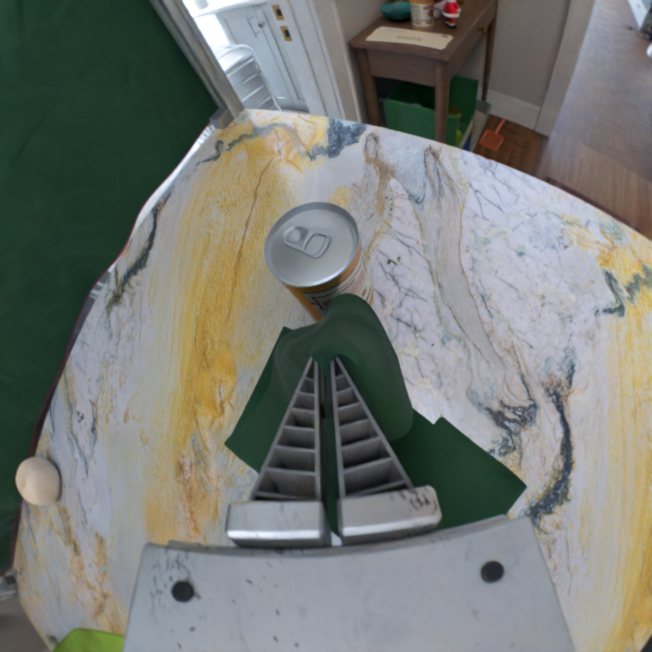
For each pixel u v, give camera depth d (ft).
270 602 0.183
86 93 0.868
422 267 1.022
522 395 0.832
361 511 0.251
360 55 2.453
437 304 0.976
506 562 0.185
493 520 0.248
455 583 0.181
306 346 0.572
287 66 4.411
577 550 0.627
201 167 1.457
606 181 3.776
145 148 1.289
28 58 0.567
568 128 4.221
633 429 0.685
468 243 1.006
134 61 0.967
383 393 0.516
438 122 2.832
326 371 0.466
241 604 0.181
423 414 0.894
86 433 1.179
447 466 0.819
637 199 3.537
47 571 1.023
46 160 0.876
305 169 1.269
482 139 4.541
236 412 1.033
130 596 0.900
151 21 0.903
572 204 0.944
